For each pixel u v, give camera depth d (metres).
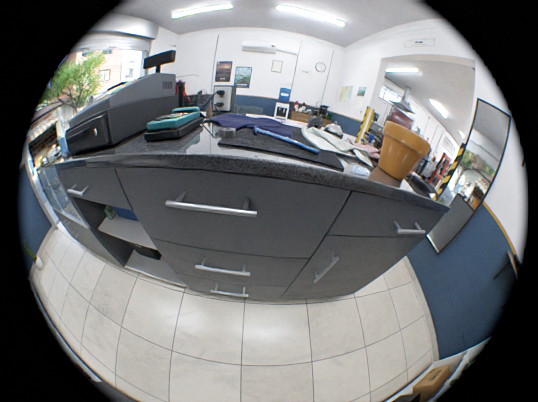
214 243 0.371
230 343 0.589
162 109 0.372
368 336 0.643
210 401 0.253
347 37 1.518
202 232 0.342
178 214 0.301
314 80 2.847
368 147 0.400
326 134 0.399
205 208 0.233
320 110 3.249
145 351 0.367
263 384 0.410
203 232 0.342
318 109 3.366
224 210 0.237
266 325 0.711
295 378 0.450
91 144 0.184
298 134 0.404
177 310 0.658
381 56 1.205
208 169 0.231
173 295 0.723
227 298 0.806
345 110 2.655
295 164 0.231
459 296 0.391
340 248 0.397
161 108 0.364
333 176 0.242
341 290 0.709
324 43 2.087
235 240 0.361
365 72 1.744
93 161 0.183
